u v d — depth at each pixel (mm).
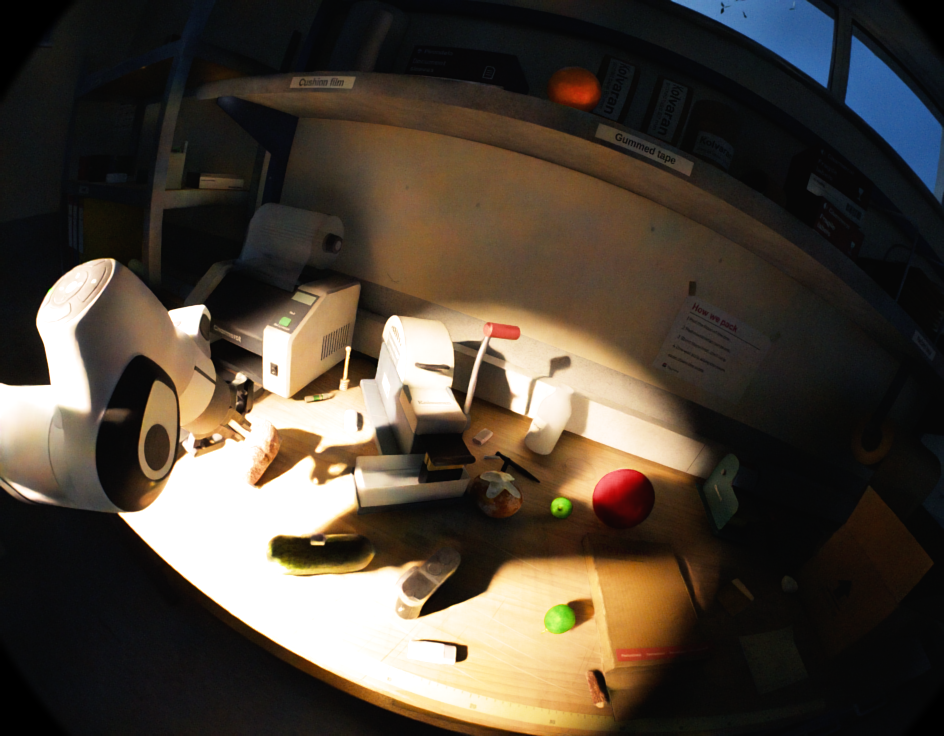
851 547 415
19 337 720
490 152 710
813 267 453
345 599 355
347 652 294
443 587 399
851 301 469
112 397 136
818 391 733
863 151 451
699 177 368
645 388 851
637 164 455
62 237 660
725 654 369
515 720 266
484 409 880
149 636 578
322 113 647
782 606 468
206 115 763
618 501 576
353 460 581
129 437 140
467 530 524
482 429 797
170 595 705
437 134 712
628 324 800
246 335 601
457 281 847
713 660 360
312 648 282
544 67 601
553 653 359
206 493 397
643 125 407
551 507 596
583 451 839
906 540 276
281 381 621
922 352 334
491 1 540
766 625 424
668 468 879
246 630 664
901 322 337
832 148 461
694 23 463
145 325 170
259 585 322
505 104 384
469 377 862
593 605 441
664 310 768
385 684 274
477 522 545
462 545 494
